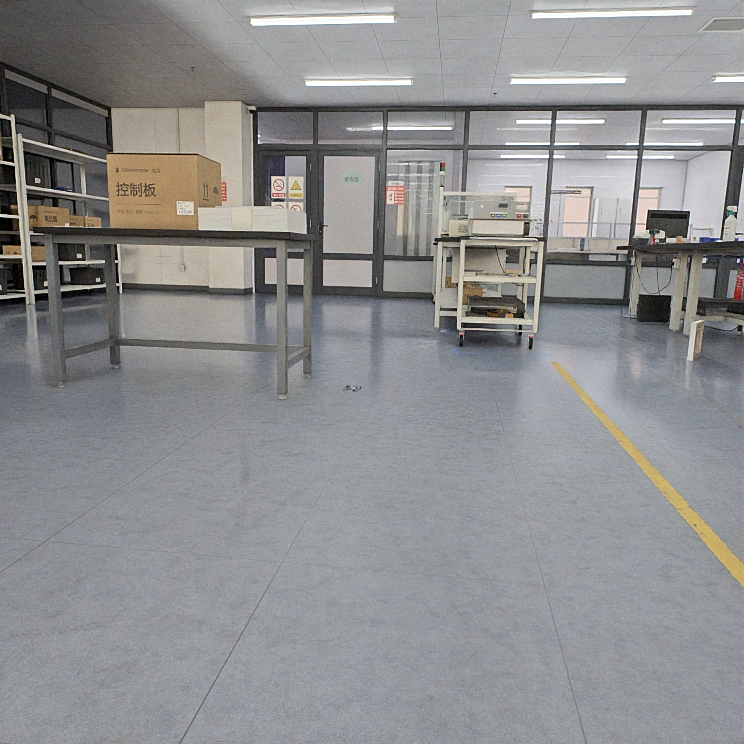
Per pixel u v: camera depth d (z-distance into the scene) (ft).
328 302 27.011
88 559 4.518
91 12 18.164
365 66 22.840
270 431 7.783
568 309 26.401
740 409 9.513
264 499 5.672
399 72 23.501
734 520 5.462
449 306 18.259
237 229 9.167
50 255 9.521
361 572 4.427
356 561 4.582
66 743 2.851
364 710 3.100
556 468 6.684
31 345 13.850
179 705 3.103
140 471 6.299
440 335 17.159
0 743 2.842
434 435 7.780
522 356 13.962
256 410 8.772
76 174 31.624
